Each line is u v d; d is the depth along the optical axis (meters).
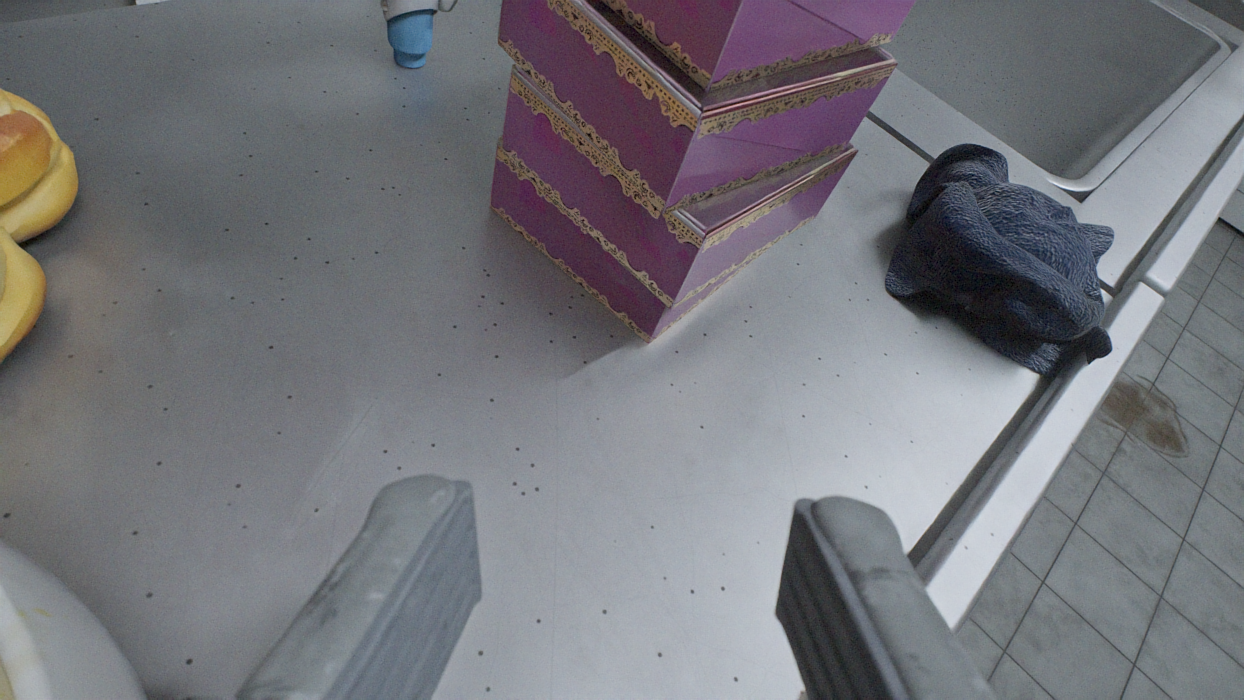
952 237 0.338
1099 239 0.370
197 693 0.177
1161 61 0.814
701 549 0.237
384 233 0.287
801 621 0.090
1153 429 1.656
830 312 0.327
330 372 0.242
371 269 0.274
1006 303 0.326
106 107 0.291
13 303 0.209
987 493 0.261
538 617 0.209
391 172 0.310
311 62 0.343
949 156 0.392
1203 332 1.972
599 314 0.290
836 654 0.079
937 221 0.347
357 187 0.299
